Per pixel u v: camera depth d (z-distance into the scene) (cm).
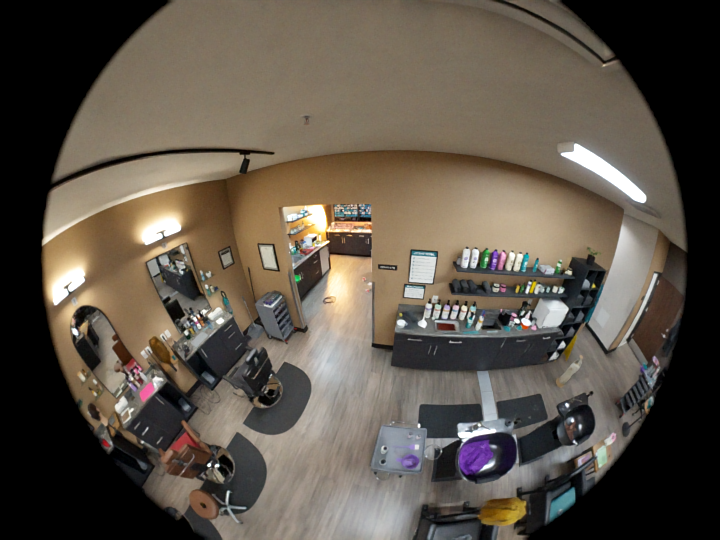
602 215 106.5
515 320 190.4
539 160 94.2
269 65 25.2
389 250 217.1
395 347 223.4
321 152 169.9
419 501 63.4
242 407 163.3
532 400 137.1
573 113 19.6
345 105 61.0
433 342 206.0
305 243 475.9
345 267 579.4
